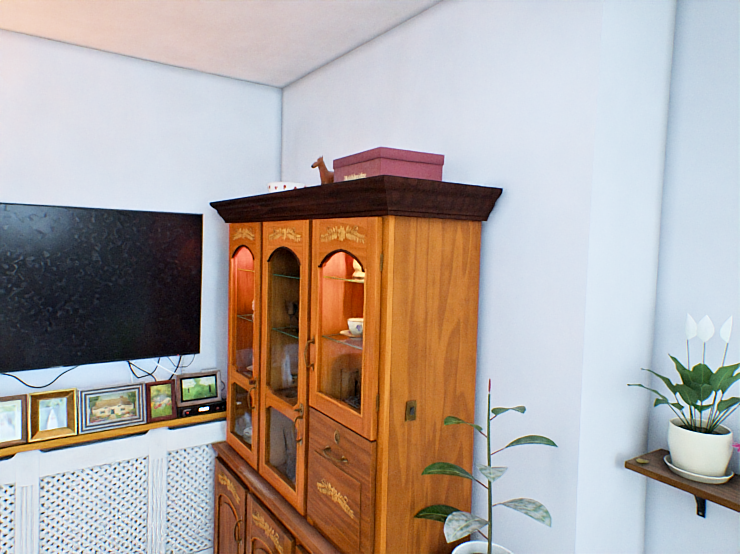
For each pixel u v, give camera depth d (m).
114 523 2.638
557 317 1.540
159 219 2.634
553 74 1.543
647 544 1.704
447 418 1.468
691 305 1.580
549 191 1.557
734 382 1.493
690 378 1.411
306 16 2.093
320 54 2.505
